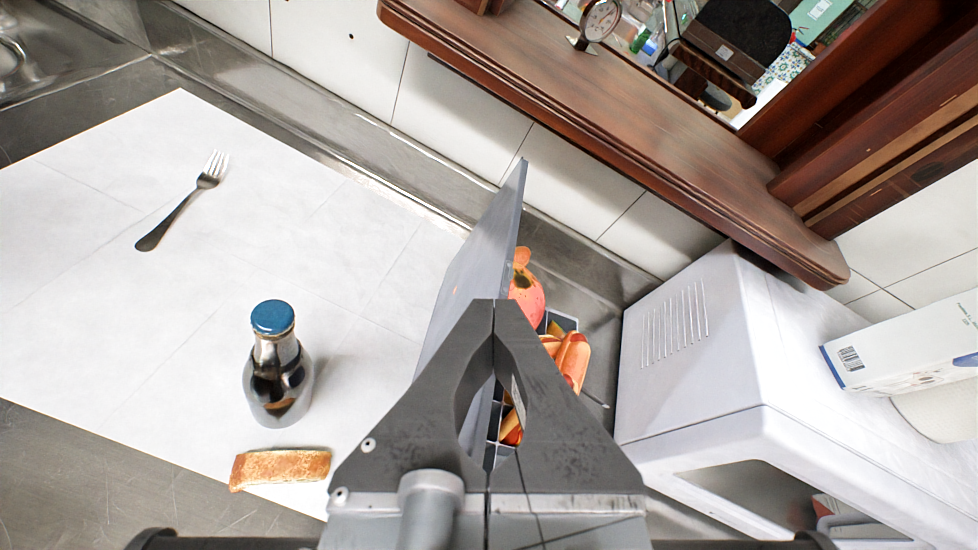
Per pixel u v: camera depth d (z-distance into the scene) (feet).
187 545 0.307
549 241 2.254
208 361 1.398
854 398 1.489
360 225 2.012
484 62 1.342
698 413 1.483
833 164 1.624
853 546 1.666
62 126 1.640
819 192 1.715
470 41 1.335
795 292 1.781
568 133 1.453
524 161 1.312
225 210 1.742
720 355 1.529
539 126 1.813
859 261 1.874
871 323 1.969
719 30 4.657
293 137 2.147
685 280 2.002
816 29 15.524
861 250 1.830
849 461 1.275
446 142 2.015
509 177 1.389
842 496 1.344
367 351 1.664
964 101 1.345
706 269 1.888
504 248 1.065
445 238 2.214
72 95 1.735
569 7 5.752
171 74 2.030
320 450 1.394
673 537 1.796
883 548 1.582
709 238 2.010
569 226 2.203
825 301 1.878
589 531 0.304
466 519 0.310
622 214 2.049
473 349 0.448
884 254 1.813
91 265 1.407
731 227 1.556
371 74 1.851
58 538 1.034
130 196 1.600
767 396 1.274
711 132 1.933
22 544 1.004
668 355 1.823
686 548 0.311
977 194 1.527
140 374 1.296
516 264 1.488
